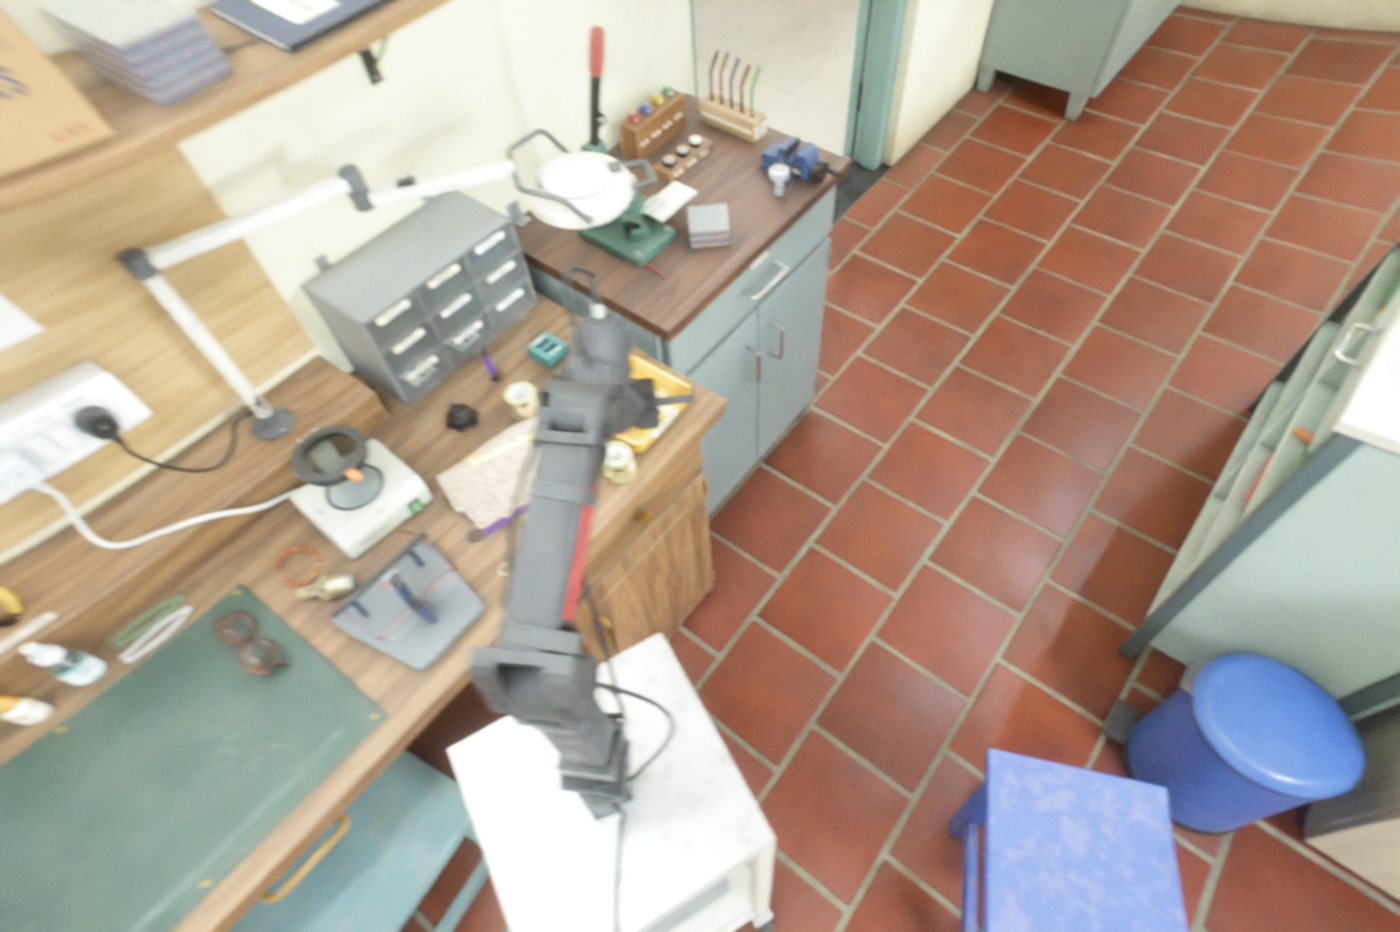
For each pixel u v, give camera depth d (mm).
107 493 1255
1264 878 1693
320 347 1417
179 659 1175
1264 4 3459
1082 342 2534
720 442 1931
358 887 1321
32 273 1041
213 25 1024
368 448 1200
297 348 1366
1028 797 1358
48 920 1008
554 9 1468
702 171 1698
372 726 1107
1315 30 3411
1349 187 2877
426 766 1423
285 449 1299
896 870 1709
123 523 1230
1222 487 2028
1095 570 2084
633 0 1610
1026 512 2188
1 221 1001
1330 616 1500
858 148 3057
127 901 1009
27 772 1101
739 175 1686
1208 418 2346
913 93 2910
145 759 1098
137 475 1275
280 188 1227
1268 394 2242
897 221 2896
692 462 1522
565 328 1534
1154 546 2118
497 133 1496
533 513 704
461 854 1758
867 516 2198
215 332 1242
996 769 1385
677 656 1988
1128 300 2626
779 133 1763
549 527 699
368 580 1156
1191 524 2151
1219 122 3132
